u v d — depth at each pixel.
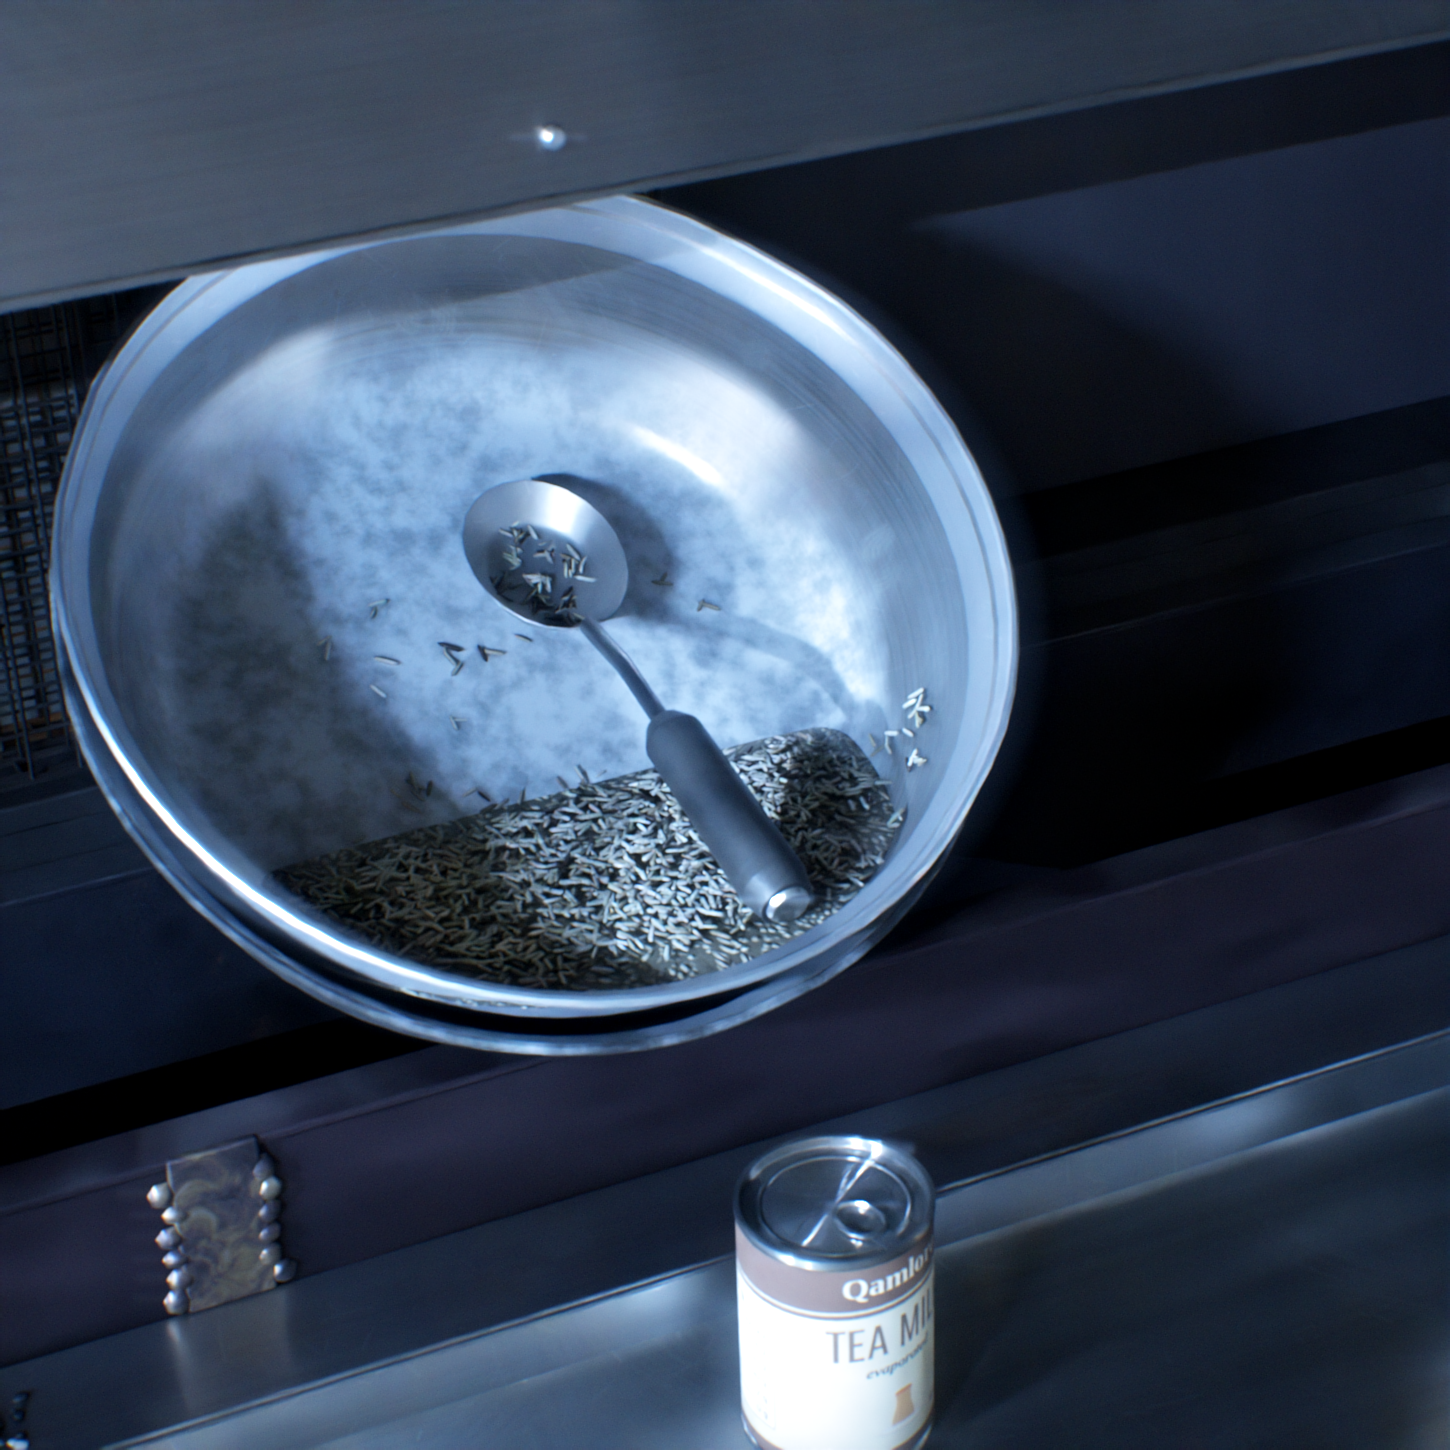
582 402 1.373
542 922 1.200
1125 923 1.357
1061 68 0.971
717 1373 1.250
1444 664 1.663
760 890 1.189
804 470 1.354
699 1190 1.301
